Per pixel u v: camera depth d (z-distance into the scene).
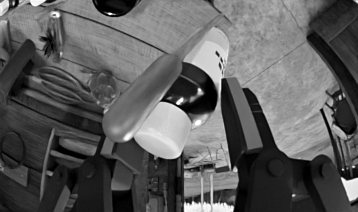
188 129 0.058
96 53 0.269
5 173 0.149
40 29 0.170
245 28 0.983
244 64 1.339
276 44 1.067
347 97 0.517
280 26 0.890
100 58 0.283
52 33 0.177
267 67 1.343
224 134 3.036
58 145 0.364
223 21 0.218
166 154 0.056
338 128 1.291
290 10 0.722
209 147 3.894
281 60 1.227
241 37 1.067
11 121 0.249
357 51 0.310
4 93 0.120
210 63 0.069
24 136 0.282
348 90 0.489
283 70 1.350
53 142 0.304
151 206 2.154
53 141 0.303
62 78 0.310
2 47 0.126
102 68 0.311
